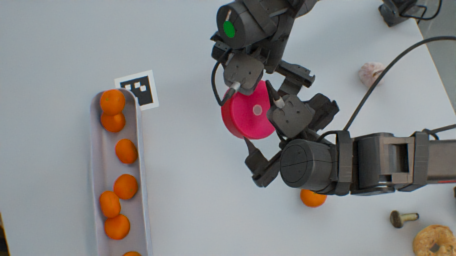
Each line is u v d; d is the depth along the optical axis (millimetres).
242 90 735
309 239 1043
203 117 1103
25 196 1057
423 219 1054
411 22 1162
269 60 783
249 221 1051
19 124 1096
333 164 664
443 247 1019
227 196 1063
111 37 1147
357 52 1142
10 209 1050
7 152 1080
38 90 1115
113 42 1144
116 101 1017
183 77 1124
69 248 1033
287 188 1068
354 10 1167
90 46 1141
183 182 1069
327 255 1036
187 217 1052
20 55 1136
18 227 1041
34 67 1129
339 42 1147
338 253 1037
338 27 1156
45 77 1123
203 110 1107
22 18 1159
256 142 1091
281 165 685
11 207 1051
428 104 1114
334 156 665
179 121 1101
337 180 660
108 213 988
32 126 1095
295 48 1143
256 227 1048
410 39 1151
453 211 1058
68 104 1108
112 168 1071
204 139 1092
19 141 1087
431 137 1097
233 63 735
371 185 649
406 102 1115
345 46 1145
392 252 1037
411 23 1161
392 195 1066
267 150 1087
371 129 1100
